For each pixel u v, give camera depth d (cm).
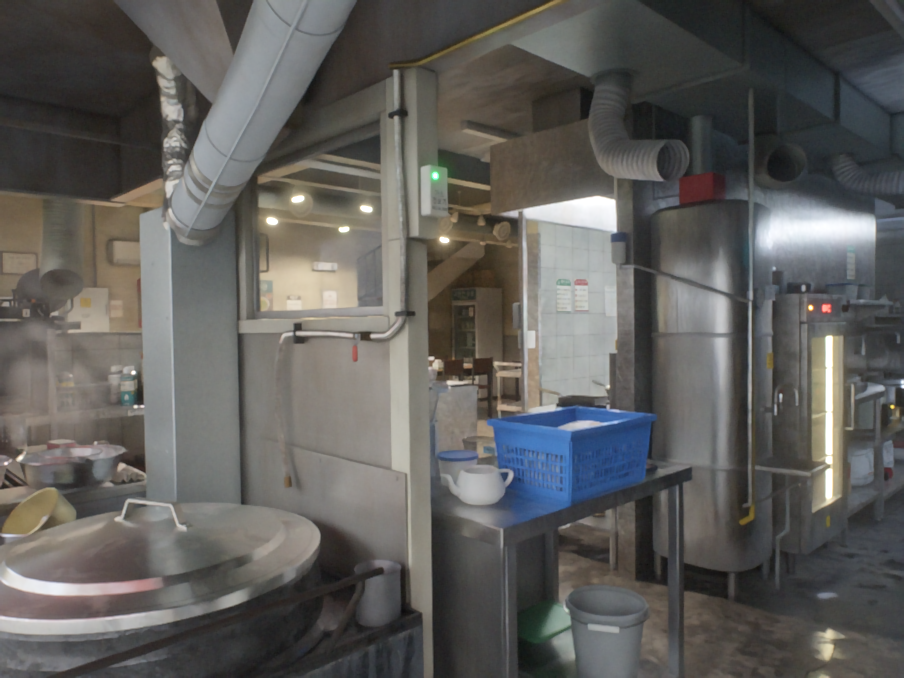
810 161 441.4
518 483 183.6
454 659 165.5
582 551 385.1
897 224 931.1
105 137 260.1
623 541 345.7
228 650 122.8
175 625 117.9
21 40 225.8
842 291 510.3
